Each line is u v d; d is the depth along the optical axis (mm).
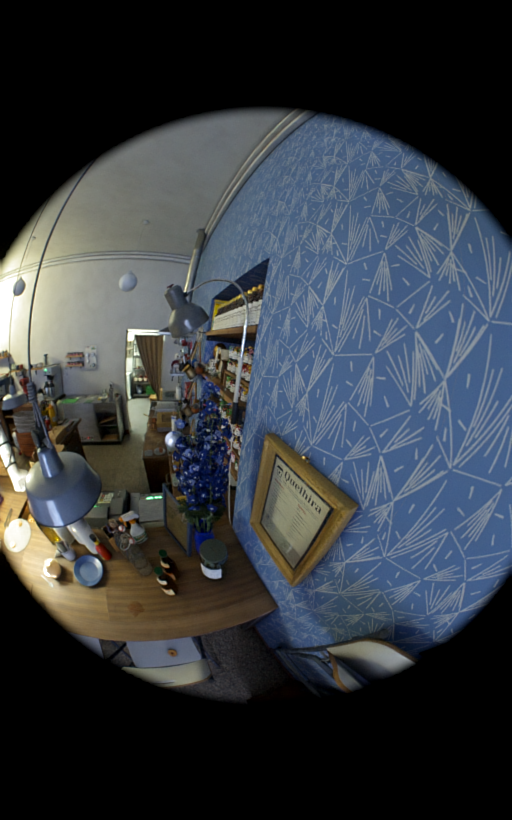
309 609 342
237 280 819
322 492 320
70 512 256
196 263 1890
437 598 91
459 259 99
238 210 865
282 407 493
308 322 393
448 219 78
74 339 2067
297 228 385
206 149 391
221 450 516
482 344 109
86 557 404
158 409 2122
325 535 314
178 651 254
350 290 284
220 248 1183
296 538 417
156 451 1506
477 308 103
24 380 1434
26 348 1416
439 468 167
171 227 1542
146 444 1600
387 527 222
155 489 1551
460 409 146
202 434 569
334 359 337
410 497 199
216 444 510
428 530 159
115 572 432
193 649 291
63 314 1761
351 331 297
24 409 1377
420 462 194
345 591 259
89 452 2274
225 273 985
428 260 143
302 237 374
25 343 1368
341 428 327
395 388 233
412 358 205
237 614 434
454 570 94
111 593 324
